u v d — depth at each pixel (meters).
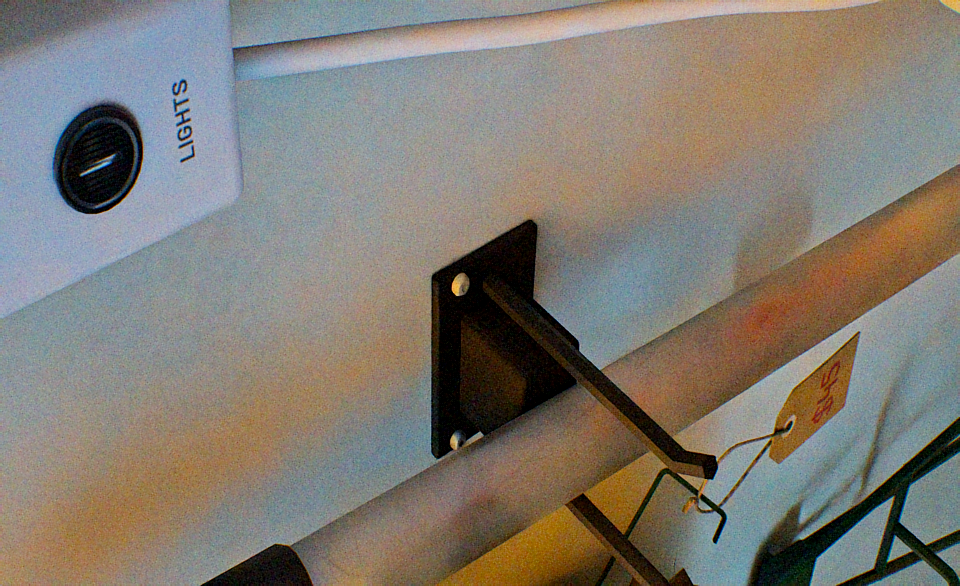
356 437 0.359
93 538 0.305
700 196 0.433
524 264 0.372
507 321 0.360
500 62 0.333
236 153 0.255
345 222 0.319
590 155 0.379
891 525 0.651
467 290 0.355
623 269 0.419
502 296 0.357
